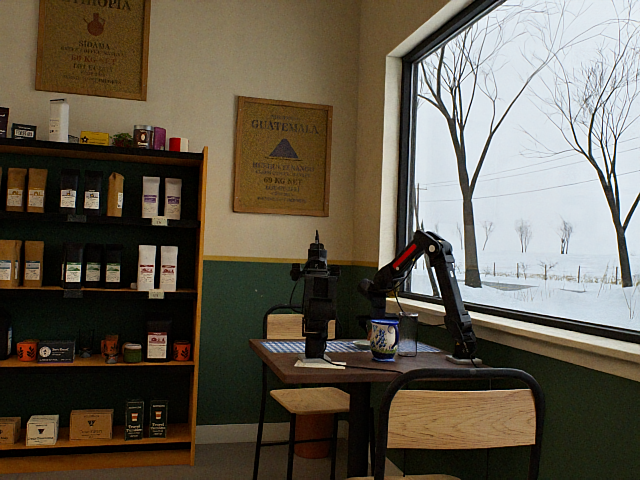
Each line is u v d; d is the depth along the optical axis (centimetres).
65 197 288.4
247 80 342.2
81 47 318.2
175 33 332.2
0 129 284.4
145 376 323.4
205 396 332.6
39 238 311.0
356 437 200.2
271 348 205.8
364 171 341.3
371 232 325.4
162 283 300.6
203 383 332.5
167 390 326.2
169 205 311.5
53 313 312.0
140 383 322.6
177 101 331.8
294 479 283.5
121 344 320.5
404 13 293.7
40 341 291.2
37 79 310.9
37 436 281.9
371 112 334.2
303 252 348.8
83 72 318.2
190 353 329.8
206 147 300.8
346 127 357.2
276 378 343.2
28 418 308.0
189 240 330.8
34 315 309.7
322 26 354.5
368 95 340.4
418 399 126.0
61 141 287.5
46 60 313.5
